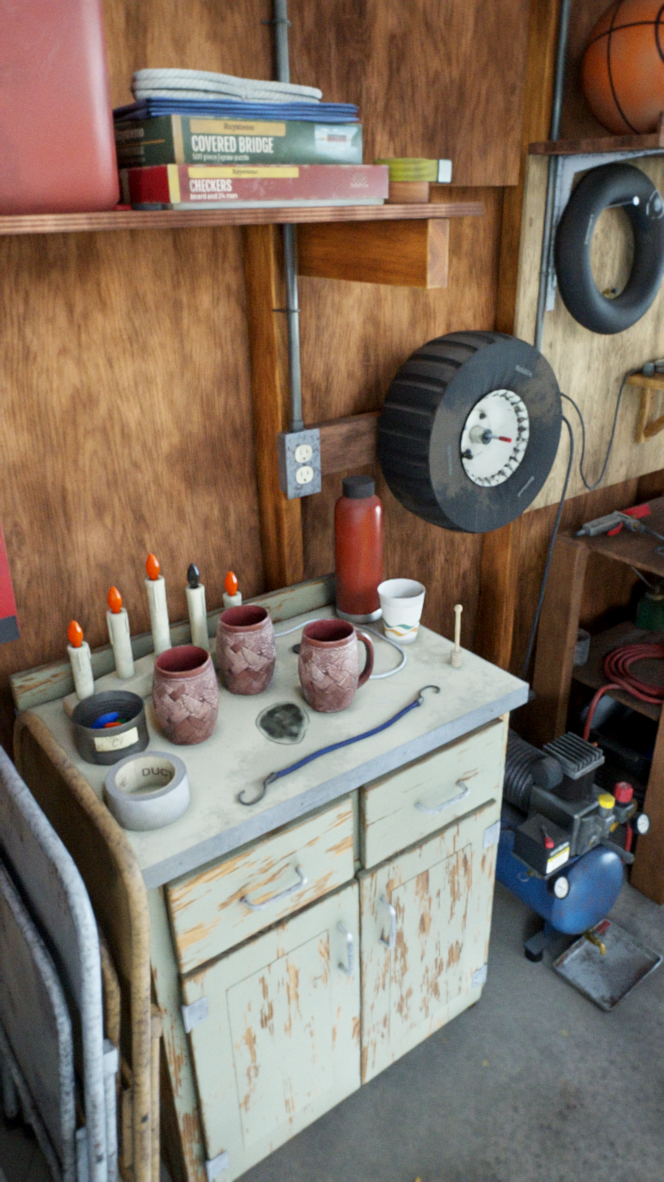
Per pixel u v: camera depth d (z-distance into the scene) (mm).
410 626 1434
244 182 911
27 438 1247
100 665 1334
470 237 1626
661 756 1798
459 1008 1577
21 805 991
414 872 1321
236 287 1366
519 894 1788
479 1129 1470
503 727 1331
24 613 1340
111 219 821
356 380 1580
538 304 1655
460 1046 1616
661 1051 1597
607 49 1362
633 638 2147
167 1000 1107
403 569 1838
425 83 1334
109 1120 1017
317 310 1474
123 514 1385
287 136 956
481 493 1556
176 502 1438
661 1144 1439
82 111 784
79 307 1226
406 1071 1571
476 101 1406
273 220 925
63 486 1306
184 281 1309
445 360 1440
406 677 1350
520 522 1889
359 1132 1469
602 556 2302
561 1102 1511
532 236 1587
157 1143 1111
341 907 1236
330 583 1574
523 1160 1420
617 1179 1389
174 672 1133
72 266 1200
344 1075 1409
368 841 1220
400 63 1295
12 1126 1465
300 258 1313
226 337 1386
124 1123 1068
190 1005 1106
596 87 1406
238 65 1146
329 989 1291
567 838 1606
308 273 1307
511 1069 1571
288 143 959
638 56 1334
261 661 1275
